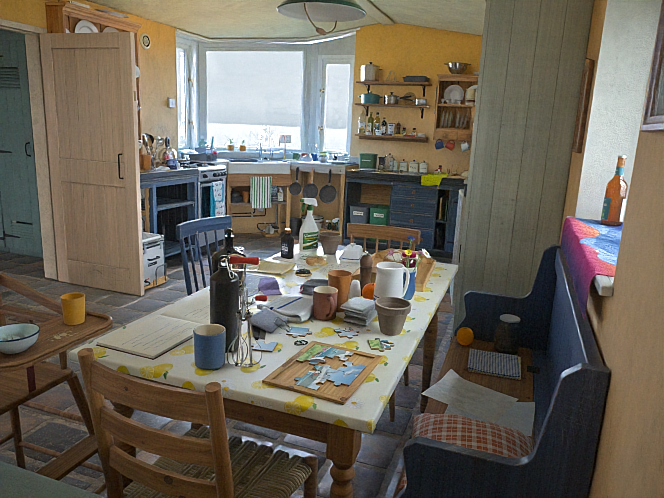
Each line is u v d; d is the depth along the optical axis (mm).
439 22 5463
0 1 3630
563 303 1680
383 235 2780
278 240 6330
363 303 1692
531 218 2630
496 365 2112
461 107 5904
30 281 4354
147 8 4668
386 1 4939
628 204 1073
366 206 6390
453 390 1914
